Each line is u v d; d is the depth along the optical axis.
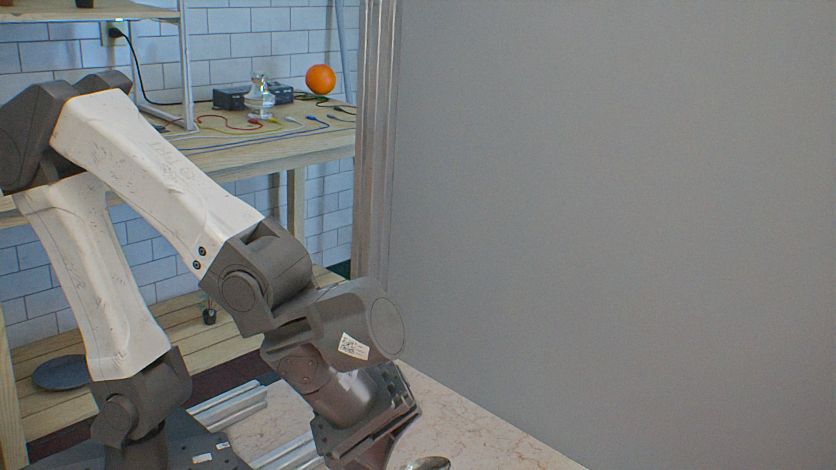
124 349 0.674
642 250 0.765
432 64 0.906
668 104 0.707
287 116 2.014
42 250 1.970
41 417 1.620
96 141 0.598
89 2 1.610
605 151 0.767
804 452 0.696
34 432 1.571
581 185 0.798
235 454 0.814
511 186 0.865
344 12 2.487
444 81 0.899
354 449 0.648
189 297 2.195
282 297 0.593
